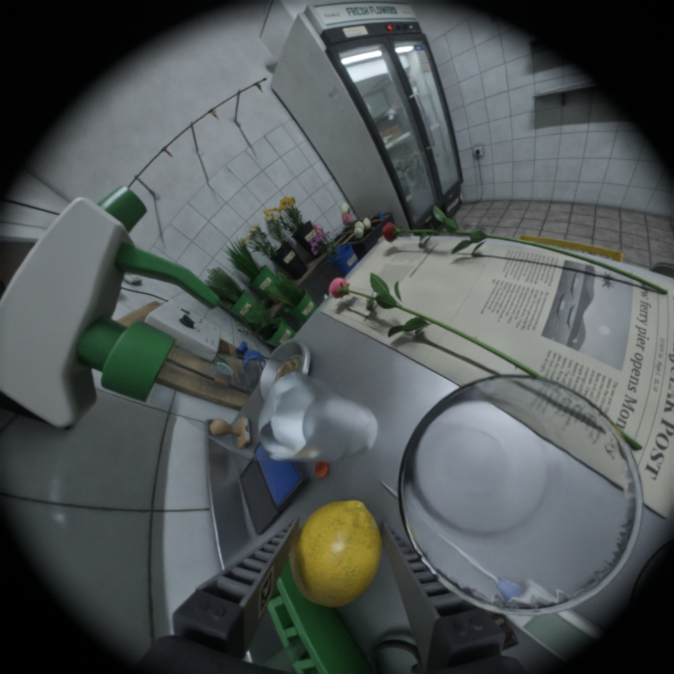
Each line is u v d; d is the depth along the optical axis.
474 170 1.123
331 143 0.848
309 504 0.172
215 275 0.989
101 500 0.087
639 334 0.055
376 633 0.070
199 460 0.239
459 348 0.159
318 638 0.065
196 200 0.775
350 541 0.088
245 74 0.411
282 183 1.016
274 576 0.056
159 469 0.172
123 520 0.092
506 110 0.511
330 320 0.311
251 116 0.621
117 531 0.080
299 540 0.097
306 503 0.174
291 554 0.094
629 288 0.065
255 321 1.294
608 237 0.487
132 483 0.128
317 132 0.798
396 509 0.126
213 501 0.189
